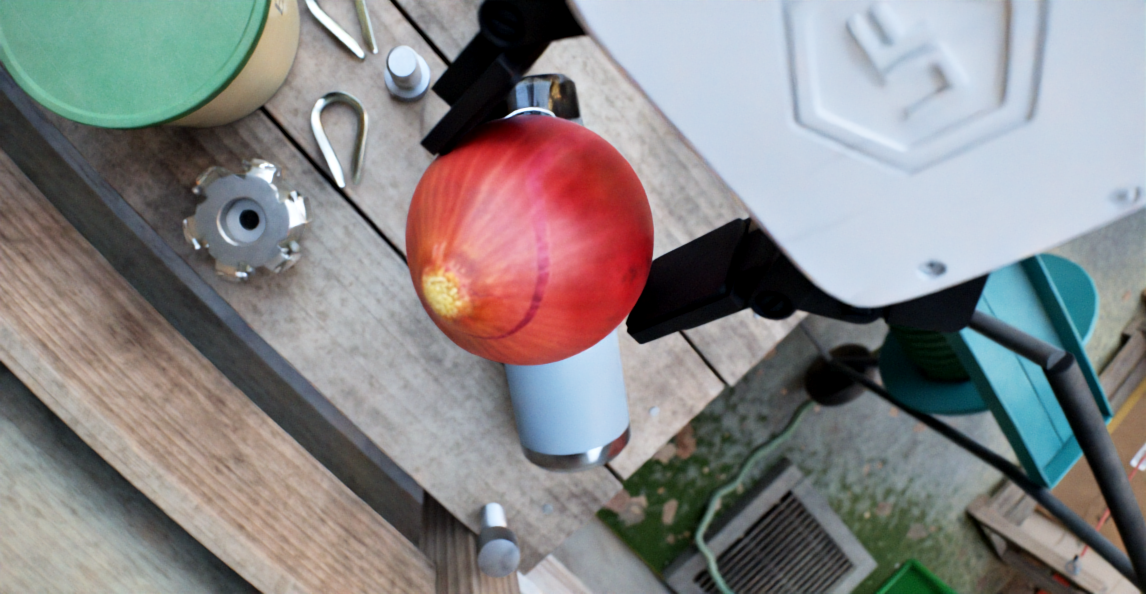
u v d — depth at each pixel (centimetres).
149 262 61.2
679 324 17.3
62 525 30.7
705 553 143.3
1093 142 8.6
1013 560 164.1
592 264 15.0
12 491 29.4
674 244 48.4
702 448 146.9
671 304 17.4
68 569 29.3
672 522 149.2
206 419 37.8
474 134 16.1
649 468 145.4
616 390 42.1
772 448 148.0
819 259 12.3
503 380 47.9
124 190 40.7
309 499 41.1
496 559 43.4
